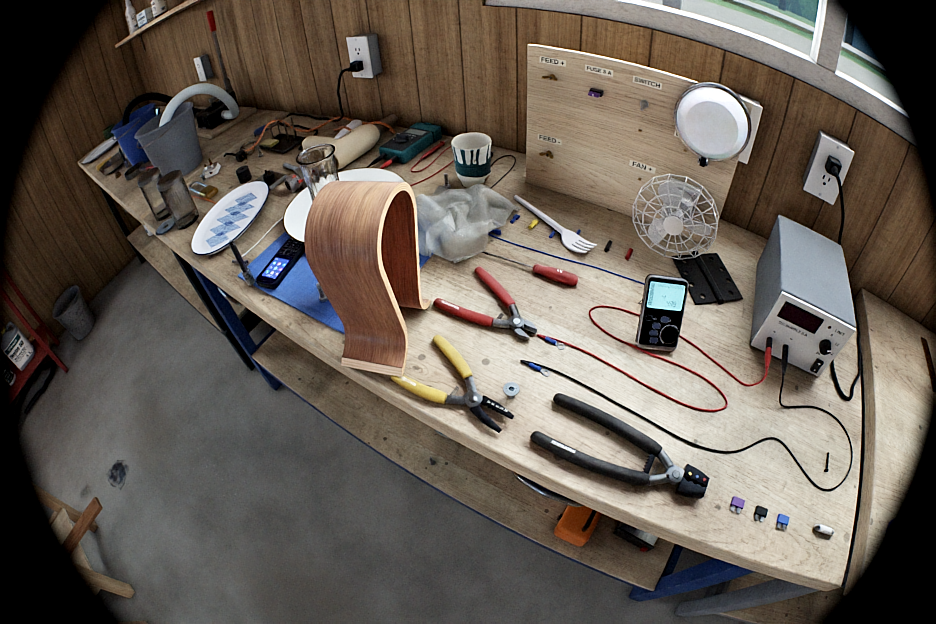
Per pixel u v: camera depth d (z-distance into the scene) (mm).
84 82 1449
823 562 315
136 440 1404
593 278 671
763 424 469
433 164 937
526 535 983
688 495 412
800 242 533
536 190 845
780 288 475
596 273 678
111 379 1627
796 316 468
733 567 517
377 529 1225
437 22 815
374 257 427
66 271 1811
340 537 1202
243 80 1318
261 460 1386
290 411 1531
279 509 1259
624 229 752
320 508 1270
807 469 410
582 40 689
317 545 1178
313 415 1520
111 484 1239
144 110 1218
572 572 1097
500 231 747
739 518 390
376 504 1285
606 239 734
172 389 1596
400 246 549
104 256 2081
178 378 1638
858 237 575
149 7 1166
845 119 466
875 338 532
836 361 516
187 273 1228
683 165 642
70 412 1468
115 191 1115
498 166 917
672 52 608
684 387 525
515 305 626
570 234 731
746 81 558
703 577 611
